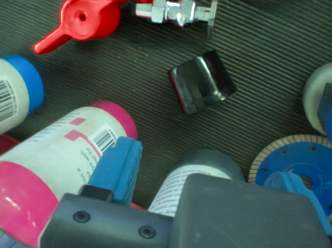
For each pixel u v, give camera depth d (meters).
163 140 0.366
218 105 0.333
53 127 0.288
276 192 0.074
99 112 0.329
